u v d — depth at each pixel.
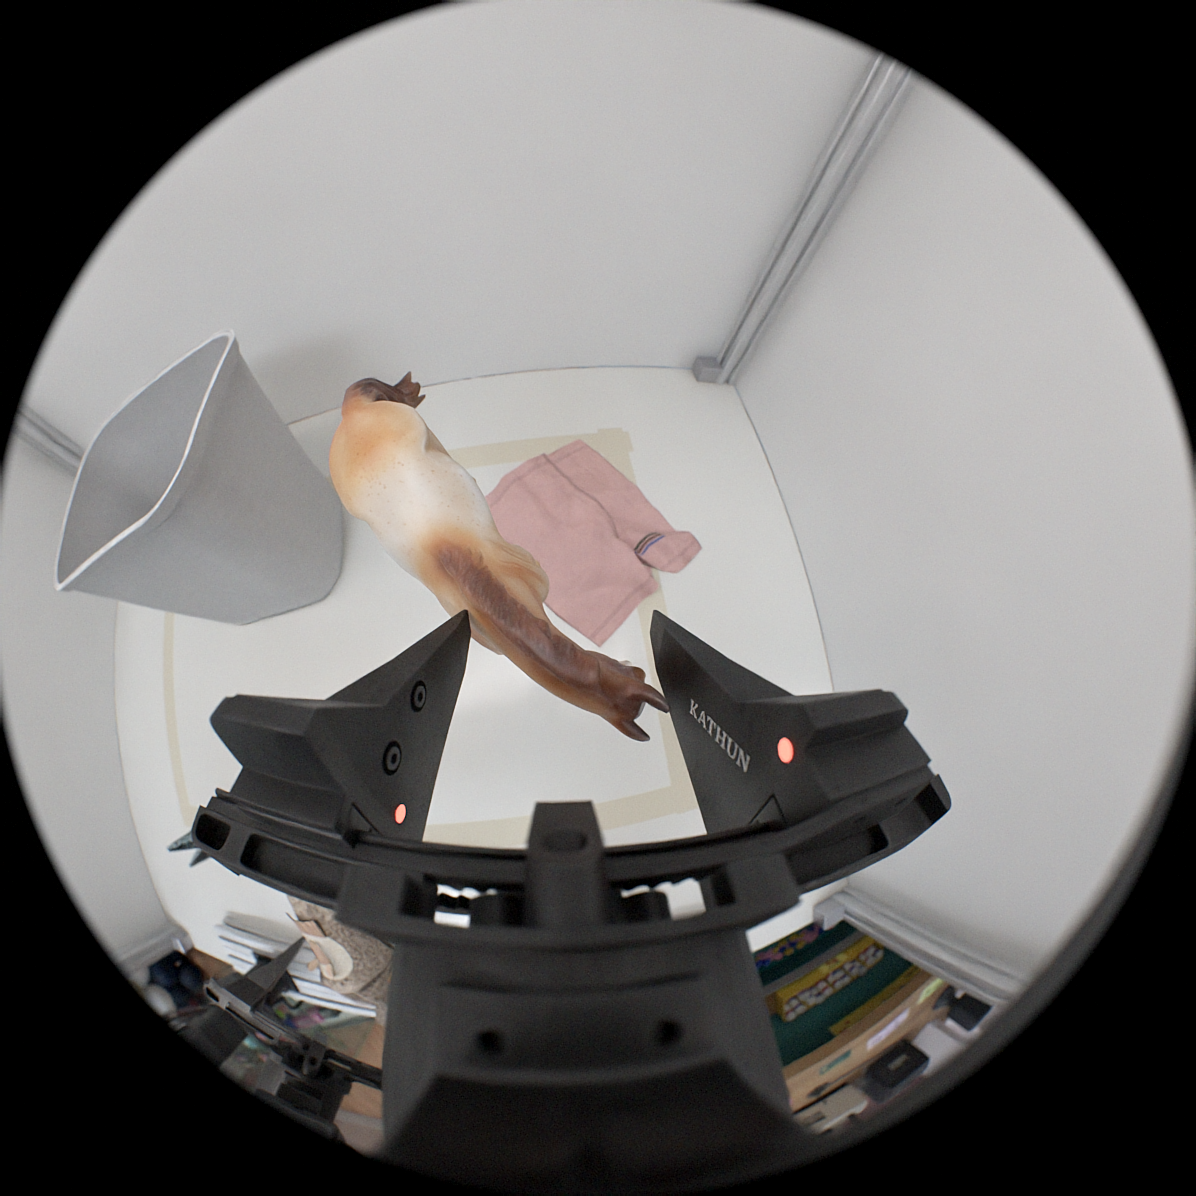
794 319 0.388
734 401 0.575
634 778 0.408
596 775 0.404
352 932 0.138
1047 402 0.117
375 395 0.138
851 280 0.268
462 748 0.391
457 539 0.126
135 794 0.240
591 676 0.102
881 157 0.121
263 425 0.229
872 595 0.382
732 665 0.091
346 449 0.116
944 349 0.200
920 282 0.187
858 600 0.408
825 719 0.051
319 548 0.346
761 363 0.493
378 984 0.125
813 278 0.321
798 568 0.508
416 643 0.095
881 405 0.305
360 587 0.417
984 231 0.087
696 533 0.496
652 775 0.412
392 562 0.431
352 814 0.050
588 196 0.254
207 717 0.329
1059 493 0.130
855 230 0.221
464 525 0.131
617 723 0.110
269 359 0.322
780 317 0.412
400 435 0.118
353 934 0.137
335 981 0.108
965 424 0.209
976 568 0.232
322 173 0.128
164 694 0.314
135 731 0.276
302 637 0.389
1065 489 0.123
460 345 0.444
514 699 0.414
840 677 0.453
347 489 0.118
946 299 0.170
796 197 0.237
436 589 0.128
